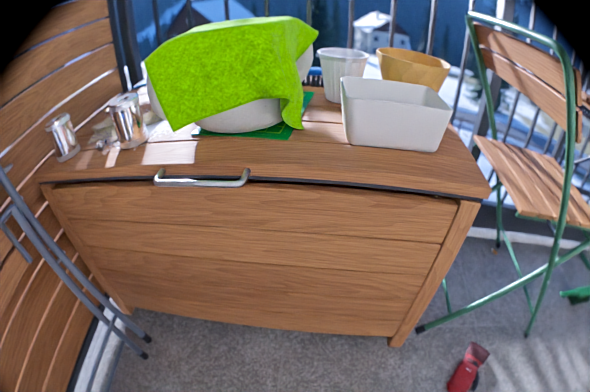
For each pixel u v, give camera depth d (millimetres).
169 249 597
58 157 469
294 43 453
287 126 499
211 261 608
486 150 642
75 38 486
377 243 518
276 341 835
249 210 495
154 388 722
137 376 741
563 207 401
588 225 469
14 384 407
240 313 755
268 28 360
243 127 455
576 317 800
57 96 507
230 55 368
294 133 486
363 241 518
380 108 397
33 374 482
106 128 557
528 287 920
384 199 447
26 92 399
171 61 357
